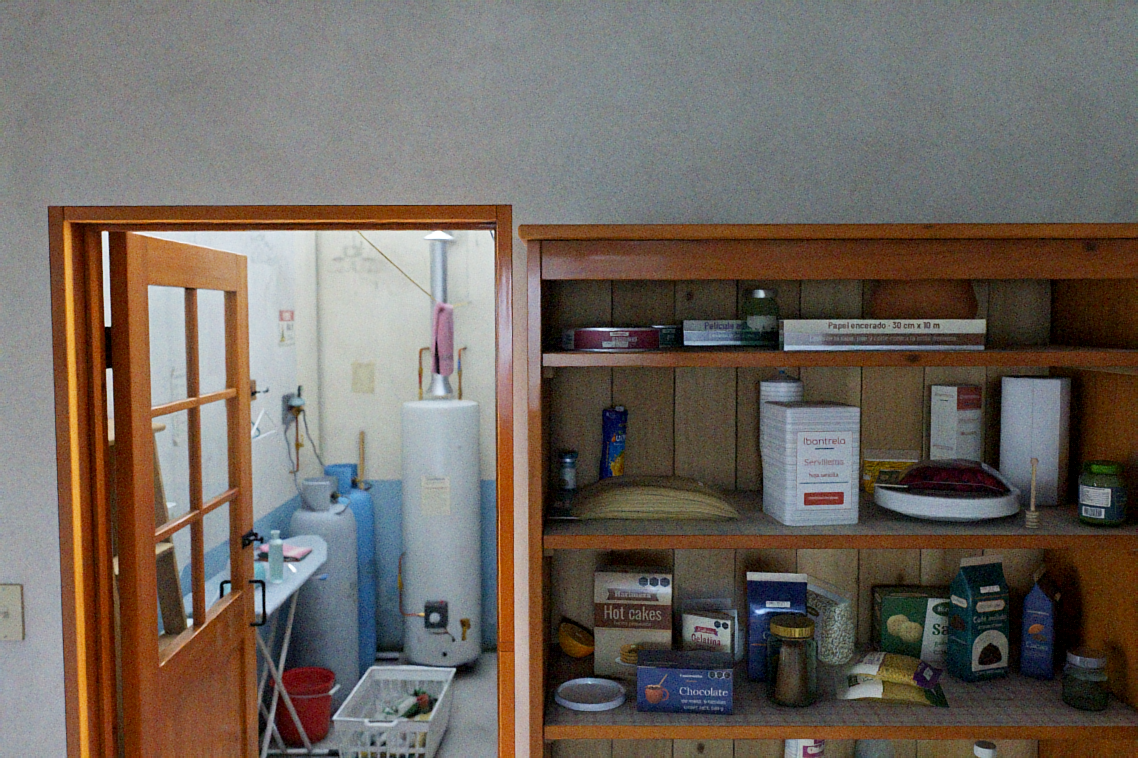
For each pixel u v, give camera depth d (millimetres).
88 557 1974
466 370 5200
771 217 1869
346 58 1857
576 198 1870
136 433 2088
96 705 2006
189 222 1909
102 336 2033
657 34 1850
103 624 2011
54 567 1922
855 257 1458
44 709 1940
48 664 1934
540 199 1870
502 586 1918
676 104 1858
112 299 2050
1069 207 1864
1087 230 1436
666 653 1614
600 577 1688
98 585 2000
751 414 1863
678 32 1849
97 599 2002
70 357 1905
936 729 1504
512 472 1903
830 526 1546
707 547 1489
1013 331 1849
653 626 1683
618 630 1690
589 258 1461
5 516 1916
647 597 1681
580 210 1871
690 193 1868
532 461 1479
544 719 1534
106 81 1863
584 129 1862
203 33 1856
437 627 4762
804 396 1860
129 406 2065
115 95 1864
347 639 4443
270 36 1855
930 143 1858
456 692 4731
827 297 1848
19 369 1898
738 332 1797
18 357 1897
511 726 1935
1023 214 1865
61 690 1937
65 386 1900
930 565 1878
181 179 1873
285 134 1866
